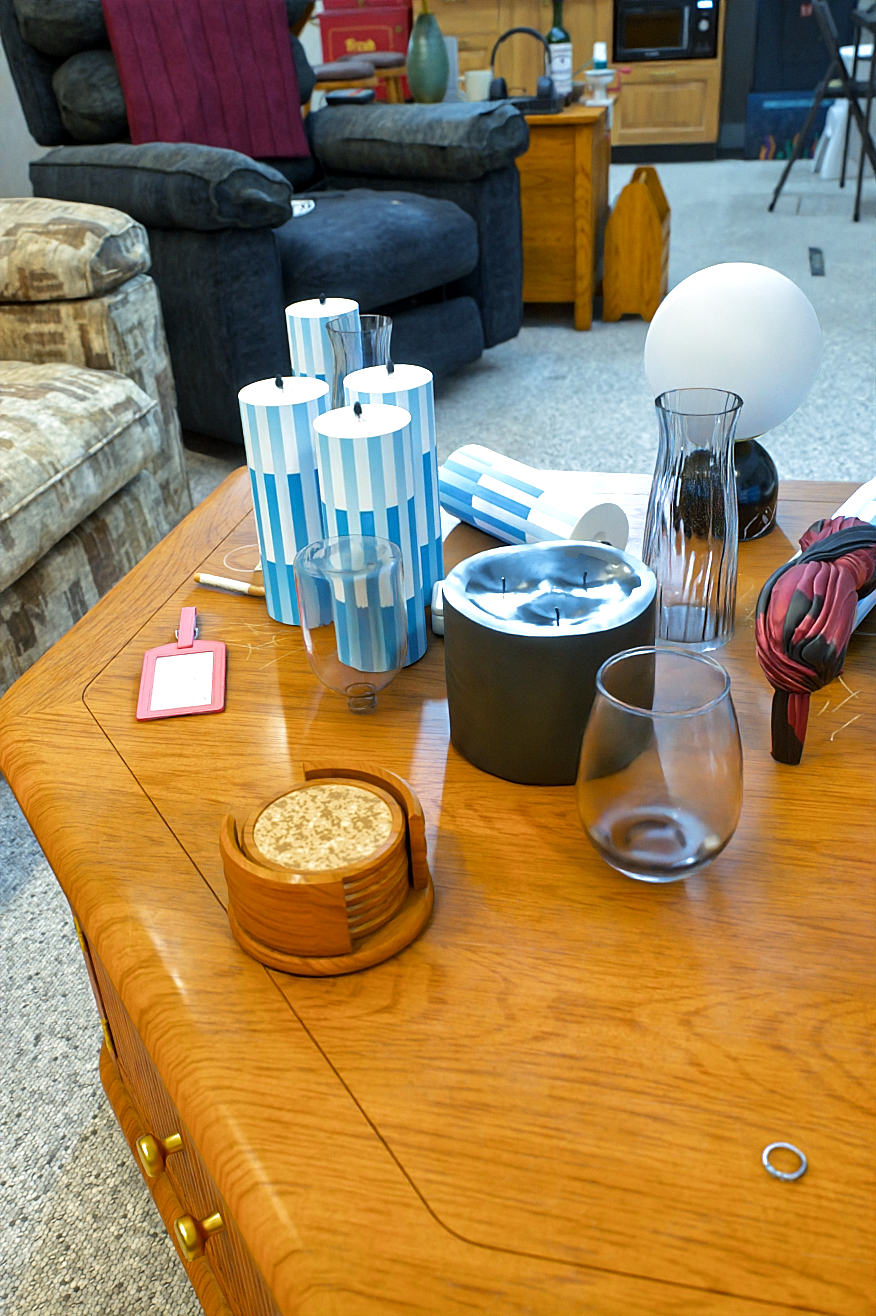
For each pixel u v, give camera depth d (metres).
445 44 3.415
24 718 0.967
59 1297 1.035
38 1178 1.140
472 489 1.184
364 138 3.082
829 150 5.622
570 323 3.695
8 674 1.710
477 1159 0.586
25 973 1.380
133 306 2.105
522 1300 0.523
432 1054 0.644
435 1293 0.528
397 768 0.876
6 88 3.475
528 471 1.161
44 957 1.401
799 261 4.235
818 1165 0.572
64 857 0.816
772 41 5.995
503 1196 0.567
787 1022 0.649
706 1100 0.608
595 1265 0.535
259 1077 0.637
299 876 0.667
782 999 0.663
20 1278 1.052
